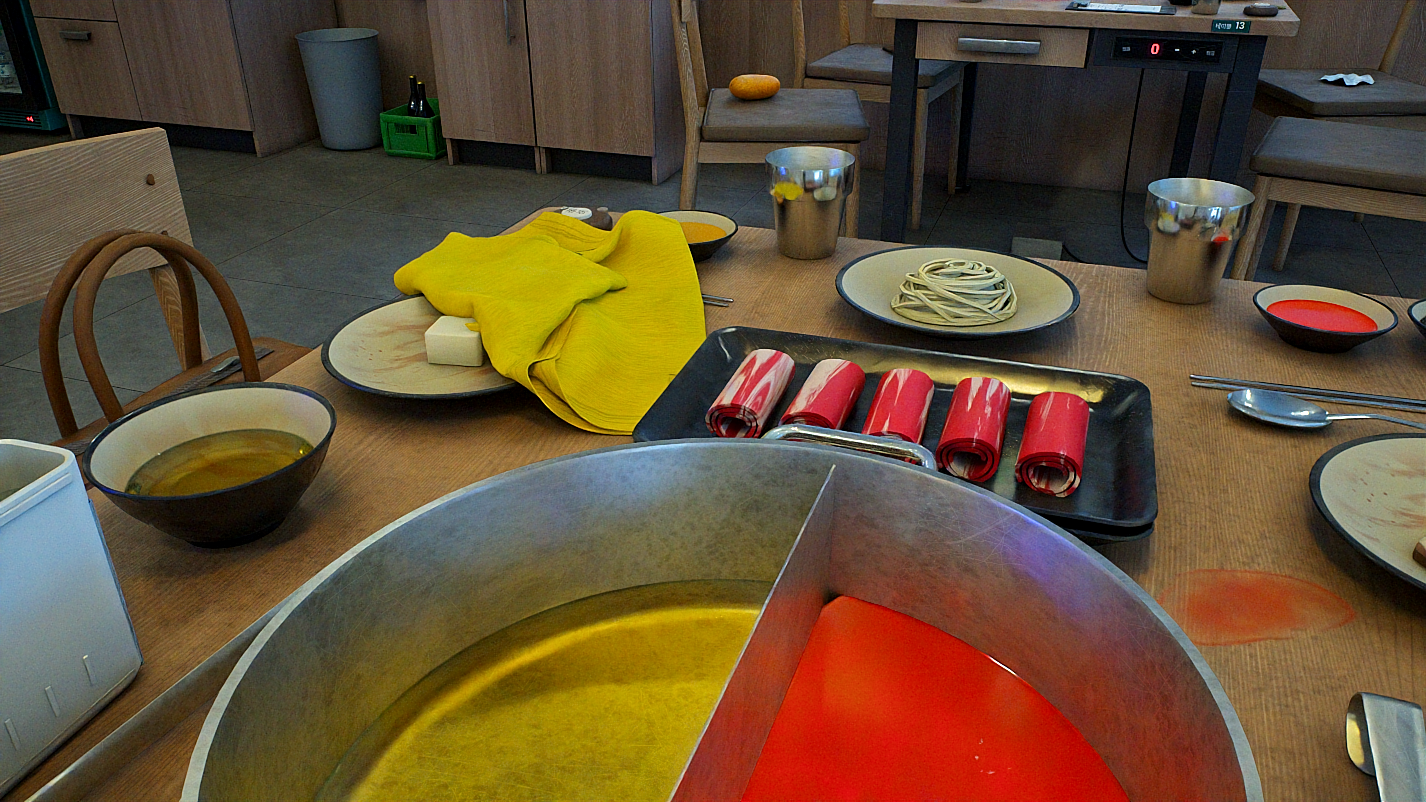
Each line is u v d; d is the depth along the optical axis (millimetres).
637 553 451
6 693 381
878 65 3088
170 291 1055
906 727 387
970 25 2181
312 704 354
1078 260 2931
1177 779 325
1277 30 1989
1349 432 622
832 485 427
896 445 452
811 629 431
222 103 3854
